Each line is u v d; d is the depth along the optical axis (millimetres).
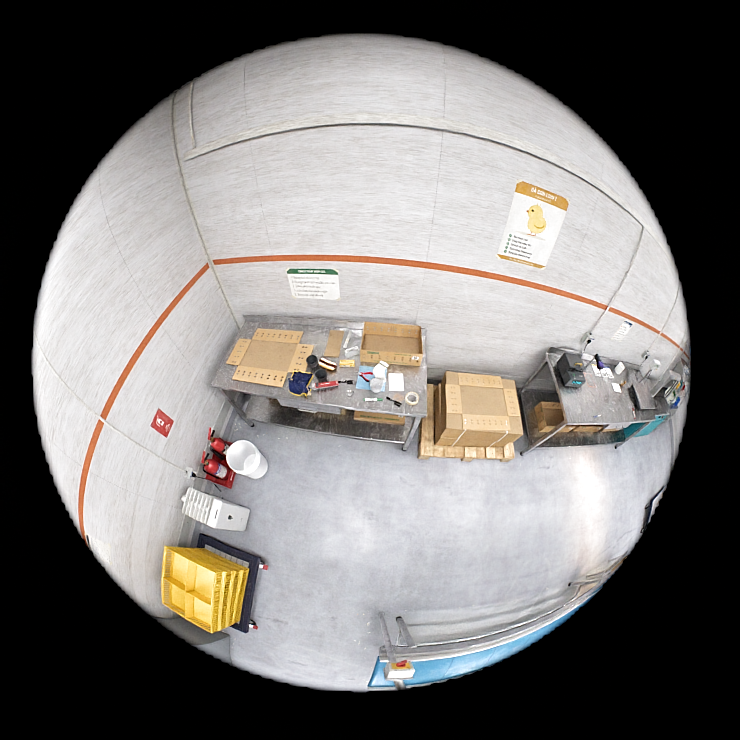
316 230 1556
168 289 1414
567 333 1840
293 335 2119
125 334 1084
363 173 1205
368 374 1871
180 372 1663
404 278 1781
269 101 811
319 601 1456
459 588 1475
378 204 1359
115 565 565
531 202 1103
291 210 1443
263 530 1852
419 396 1750
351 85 744
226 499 2004
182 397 1698
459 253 1533
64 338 595
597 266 1249
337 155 1124
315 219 1488
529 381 2300
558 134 647
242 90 701
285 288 2003
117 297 971
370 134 1000
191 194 1306
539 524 1734
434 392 2614
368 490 2121
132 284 1072
